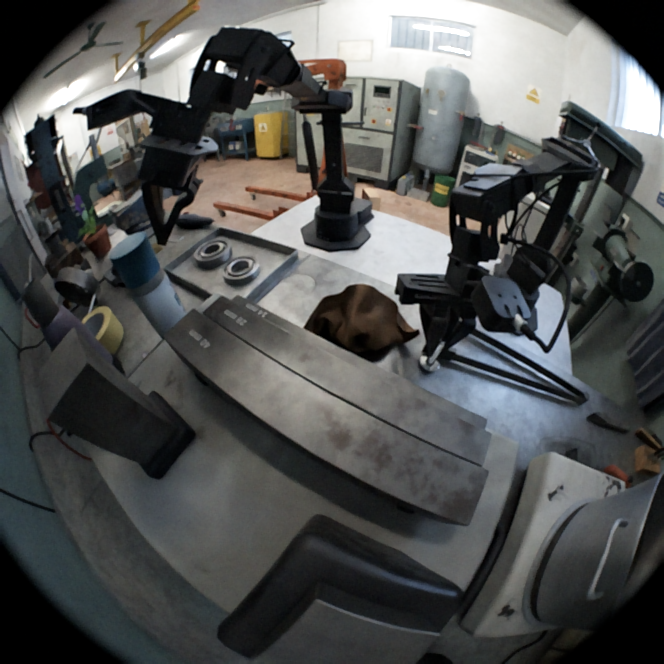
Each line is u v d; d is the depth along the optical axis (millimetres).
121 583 100
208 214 2513
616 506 80
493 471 169
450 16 1050
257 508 152
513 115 1896
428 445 138
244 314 216
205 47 86
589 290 930
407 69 2121
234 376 164
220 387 158
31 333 353
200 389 213
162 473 151
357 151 2751
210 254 491
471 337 404
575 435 274
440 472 127
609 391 564
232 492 158
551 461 204
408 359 374
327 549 66
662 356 264
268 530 142
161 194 183
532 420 302
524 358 357
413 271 630
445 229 2390
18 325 374
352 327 340
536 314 545
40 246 1277
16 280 417
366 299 350
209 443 182
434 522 147
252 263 482
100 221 682
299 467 177
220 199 2798
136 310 420
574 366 904
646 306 426
